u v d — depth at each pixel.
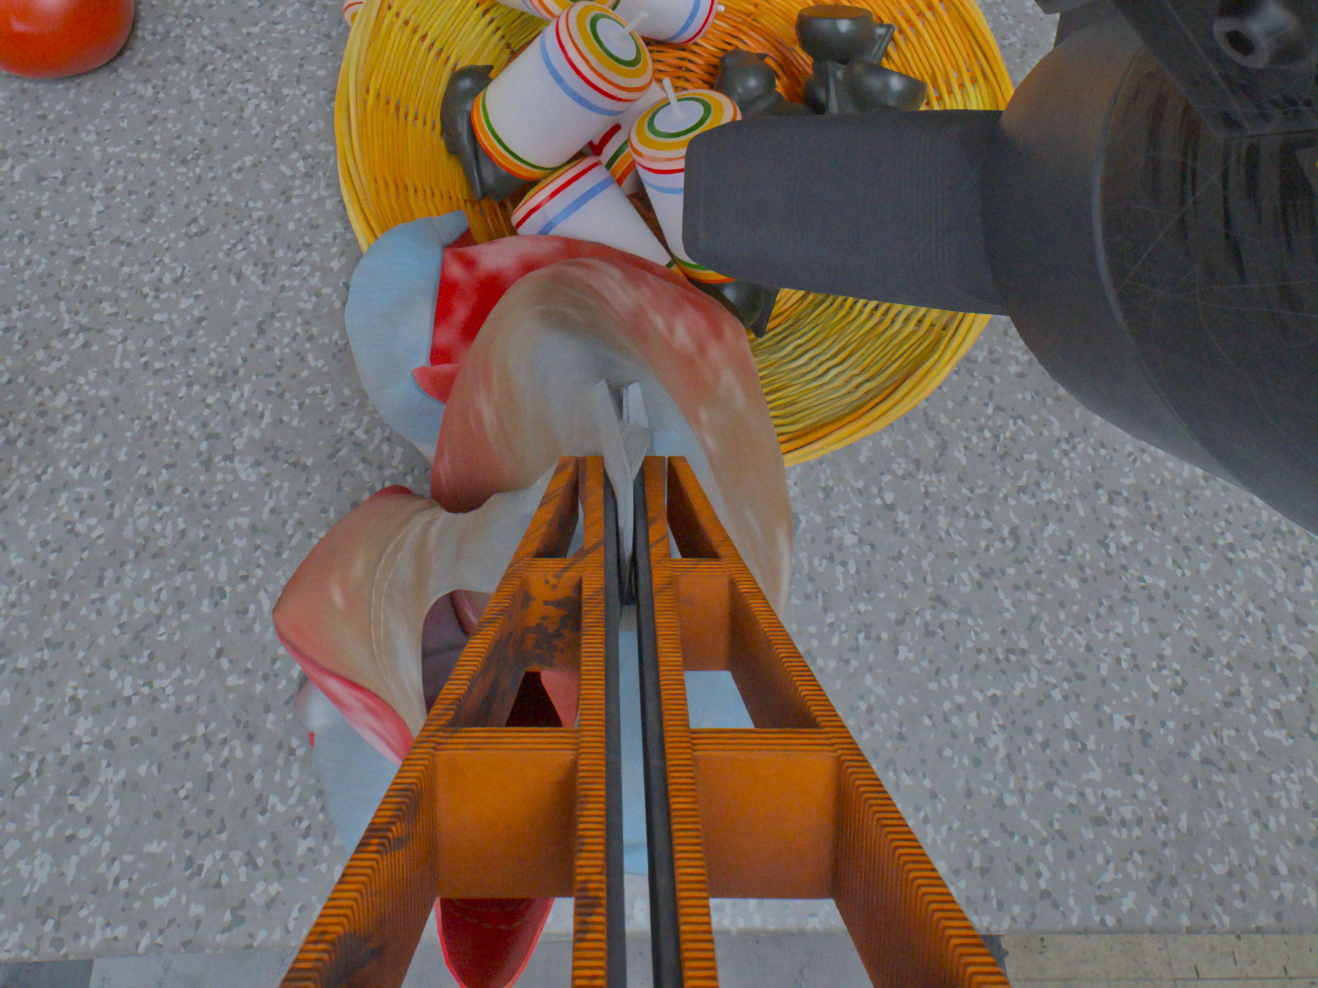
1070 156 0.091
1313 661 0.318
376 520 0.189
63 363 0.332
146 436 0.323
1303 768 0.303
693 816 0.053
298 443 0.326
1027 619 0.316
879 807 0.054
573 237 0.317
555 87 0.305
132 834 0.273
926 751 0.296
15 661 0.290
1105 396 0.096
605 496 0.083
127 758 0.281
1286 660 0.317
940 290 0.113
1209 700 0.310
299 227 0.363
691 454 0.118
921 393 0.285
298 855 0.273
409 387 0.275
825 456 0.337
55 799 0.275
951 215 0.114
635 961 0.703
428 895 0.057
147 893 0.267
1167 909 0.283
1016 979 0.957
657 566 0.074
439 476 0.240
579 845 0.052
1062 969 0.963
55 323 0.339
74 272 0.348
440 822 0.058
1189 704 0.308
